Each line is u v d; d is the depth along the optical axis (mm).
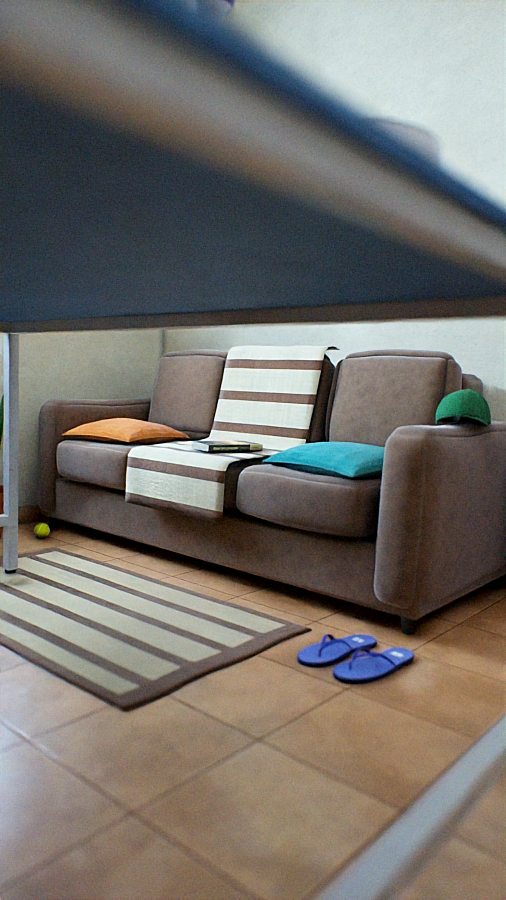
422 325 2745
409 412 2395
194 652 1741
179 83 357
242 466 2393
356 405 2543
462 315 1257
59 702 1457
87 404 3139
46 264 1074
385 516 1912
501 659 1801
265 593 2288
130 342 3604
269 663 1710
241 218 725
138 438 2820
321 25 2983
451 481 1952
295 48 3081
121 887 933
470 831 1085
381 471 2082
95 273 1143
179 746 1302
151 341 3713
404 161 529
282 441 2703
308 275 1072
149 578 2380
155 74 344
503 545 2334
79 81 326
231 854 1008
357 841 1049
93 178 604
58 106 447
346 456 2056
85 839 1027
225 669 1663
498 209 686
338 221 720
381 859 698
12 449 2321
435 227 603
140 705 1458
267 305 1489
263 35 3197
